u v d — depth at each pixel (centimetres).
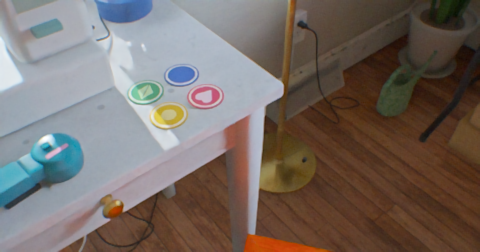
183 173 75.5
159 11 88.6
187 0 119.3
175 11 88.5
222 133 75.6
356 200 146.7
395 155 160.3
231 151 83.8
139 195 70.8
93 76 67.3
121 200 68.6
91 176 59.4
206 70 75.3
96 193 58.3
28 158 56.5
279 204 145.7
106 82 69.6
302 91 173.9
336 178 153.1
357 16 179.5
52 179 57.3
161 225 140.4
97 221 67.9
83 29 64.7
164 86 72.4
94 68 66.6
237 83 72.8
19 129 65.7
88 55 65.5
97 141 63.9
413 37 185.5
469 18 182.6
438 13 177.7
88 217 65.9
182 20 86.2
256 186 92.9
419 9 188.0
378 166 156.7
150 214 143.3
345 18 174.7
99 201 65.4
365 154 160.7
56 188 58.1
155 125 65.8
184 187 150.8
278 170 153.3
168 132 65.1
